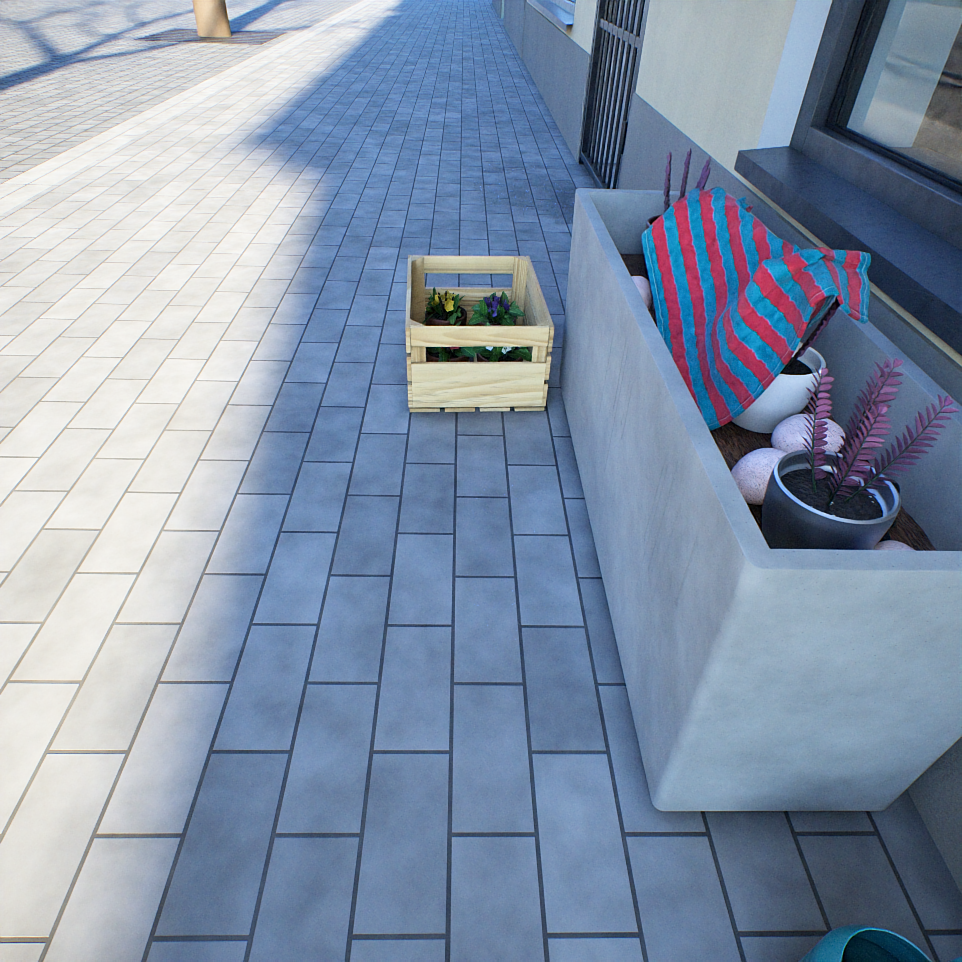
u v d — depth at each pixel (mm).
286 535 1129
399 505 1199
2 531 1114
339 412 1431
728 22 1419
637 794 800
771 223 1192
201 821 759
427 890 711
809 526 584
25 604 995
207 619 984
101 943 664
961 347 702
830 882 730
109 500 1184
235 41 6556
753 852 752
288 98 4281
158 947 663
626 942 679
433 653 950
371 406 1454
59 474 1236
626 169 2242
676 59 1760
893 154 1010
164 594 1019
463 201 2657
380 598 1027
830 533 577
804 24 1151
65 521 1138
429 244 2259
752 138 1293
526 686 912
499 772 816
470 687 908
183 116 3745
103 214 2391
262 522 1152
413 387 1401
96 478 1231
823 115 1186
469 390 1415
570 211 2600
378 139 3458
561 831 763
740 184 1326
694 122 1617
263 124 3650
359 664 931
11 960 651
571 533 1156
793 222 1129
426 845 747
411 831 758
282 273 2020
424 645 960
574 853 745
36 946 660
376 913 692
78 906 689
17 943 662
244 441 1337
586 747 845
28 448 1295
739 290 854
